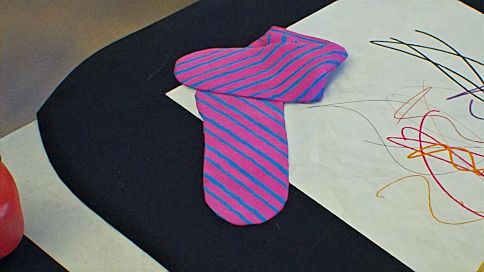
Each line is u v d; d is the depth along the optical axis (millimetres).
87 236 1064
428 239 1050
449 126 1155
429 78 1207
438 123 1158
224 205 1083
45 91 2463
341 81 1207
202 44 1257
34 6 2675
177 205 1088
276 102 1183
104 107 1188
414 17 1281
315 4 1302
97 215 1082
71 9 2664
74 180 1114
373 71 1217
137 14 2645
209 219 1074
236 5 1304
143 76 1221
